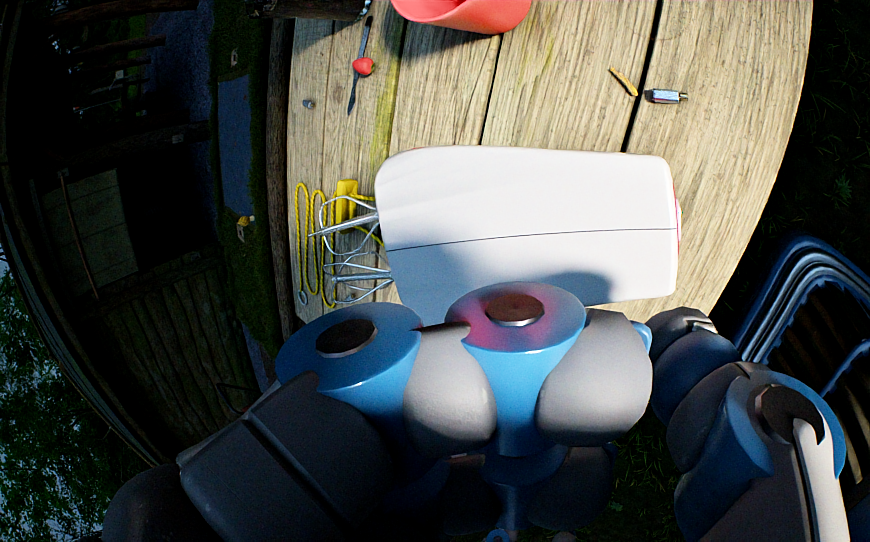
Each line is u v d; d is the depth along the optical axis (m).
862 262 0.337
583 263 0.107
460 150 0.119
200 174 3.238
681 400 0.052
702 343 0.052
